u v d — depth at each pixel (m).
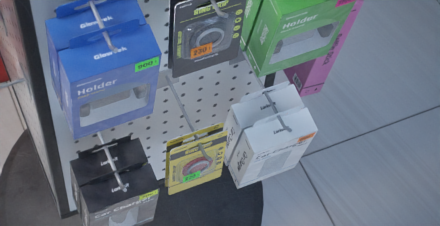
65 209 1.126
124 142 0.925
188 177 0.966
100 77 0.697
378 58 1.721
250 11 0.804
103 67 0.692
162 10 0.864
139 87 0.762
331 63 1.157
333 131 1.624
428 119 1.652
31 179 1.500
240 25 0.768
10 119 1.595
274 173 1.056
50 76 0.876
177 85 0.993
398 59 1.723
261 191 1.530
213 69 0.998
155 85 0.758
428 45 1.747
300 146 0.989
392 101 1.669
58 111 0.934
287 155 1.013
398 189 1.567
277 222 1.517
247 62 0.981
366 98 1.669
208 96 1.044
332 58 1.146
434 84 1.696
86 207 0.896
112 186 0.901
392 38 1.750
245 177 1.016
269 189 1.551
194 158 0.946
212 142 0.932
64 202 1.109
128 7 0.723
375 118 1.645
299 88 1.190
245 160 0.978
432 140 1.627
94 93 0.720
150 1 0.844
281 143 0.945
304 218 1.525
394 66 1.713
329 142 1.611
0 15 0.984
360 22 1.767
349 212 1.536
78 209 1.001
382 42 1.743
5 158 1.551
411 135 1.630
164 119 1.045
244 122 0.956
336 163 1.588
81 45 0.696
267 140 0.944
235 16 0.753
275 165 1.054
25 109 1.140
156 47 0.705
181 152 0.921
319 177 1.570
